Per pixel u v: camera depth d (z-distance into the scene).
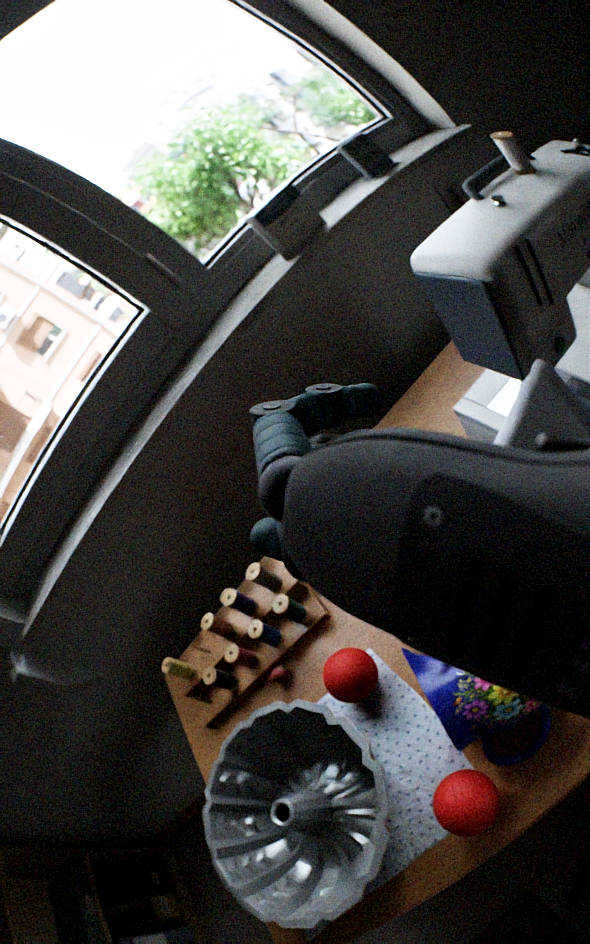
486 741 0.373
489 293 0.231
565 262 0.209
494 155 0.421
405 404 0.607
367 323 0.666
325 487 0.072
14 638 0.812
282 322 0.618
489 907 0.847
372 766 0.391
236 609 0.624
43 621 0.818
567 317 0.248
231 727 0.660
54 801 1.249
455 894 0.922
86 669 0.939
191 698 0.747
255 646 0.655
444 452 0.057
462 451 0.056
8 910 1.016
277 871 0.483
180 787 1.493
